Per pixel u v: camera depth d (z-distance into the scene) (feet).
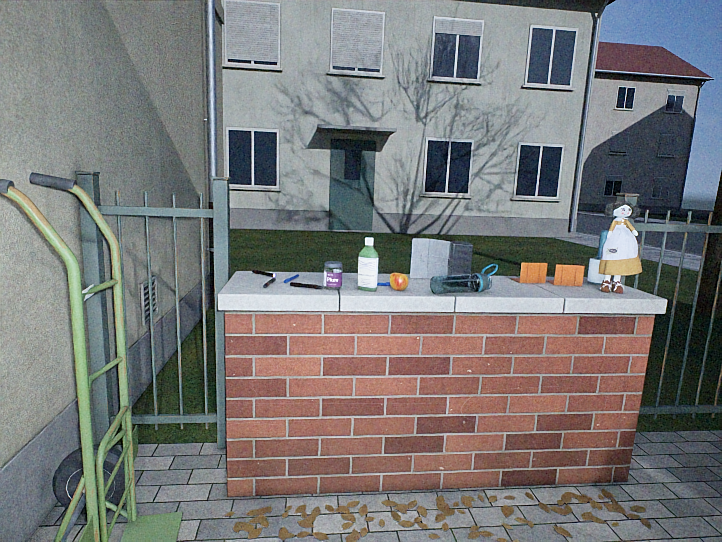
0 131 4.483
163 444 6.887
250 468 5.761
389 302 5.449
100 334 6.314
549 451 6.196
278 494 5.871
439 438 5.975
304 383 5.627
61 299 5.660
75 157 5.935
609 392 6.126
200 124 12.727
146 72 8.451
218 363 6.575
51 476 5.439
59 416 5.593
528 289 6.103
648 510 5.875
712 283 15.355
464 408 5.933
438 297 5.508
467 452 6.060
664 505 5.982
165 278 9.827
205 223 13.587
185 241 11.388
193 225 12.158
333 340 5.564
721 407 7.739
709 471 6.764
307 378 5.619
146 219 6.172
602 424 6.208
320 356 5.584
